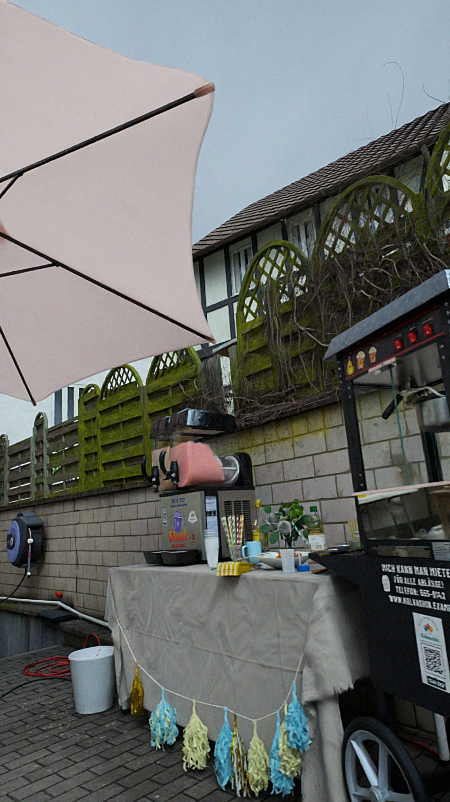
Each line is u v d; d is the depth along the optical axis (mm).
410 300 1391
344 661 1625
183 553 2611
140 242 2430
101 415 5389
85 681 2791
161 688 2416
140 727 2551
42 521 5899
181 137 1917
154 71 1696
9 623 5846
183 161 1993
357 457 1619
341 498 2663
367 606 1541
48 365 3360
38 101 1857
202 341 3084
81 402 5741
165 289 2705
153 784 1979
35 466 6825
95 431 5405
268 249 3444
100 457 5244
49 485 6416
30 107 1888
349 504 2617
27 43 1637
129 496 4493
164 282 2650
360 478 1603
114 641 2739
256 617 1934
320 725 1648
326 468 2756
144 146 1988
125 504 4542
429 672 1312
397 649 1420
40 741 2475
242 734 1951
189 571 2308
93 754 2282
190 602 2276
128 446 4847
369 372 1539
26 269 2599
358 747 1531
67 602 5357
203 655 2172
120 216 2319
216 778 1986
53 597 5674
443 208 2405
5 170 2244
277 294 3251
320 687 1631
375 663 1504
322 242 3028
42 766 2218
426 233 2428
